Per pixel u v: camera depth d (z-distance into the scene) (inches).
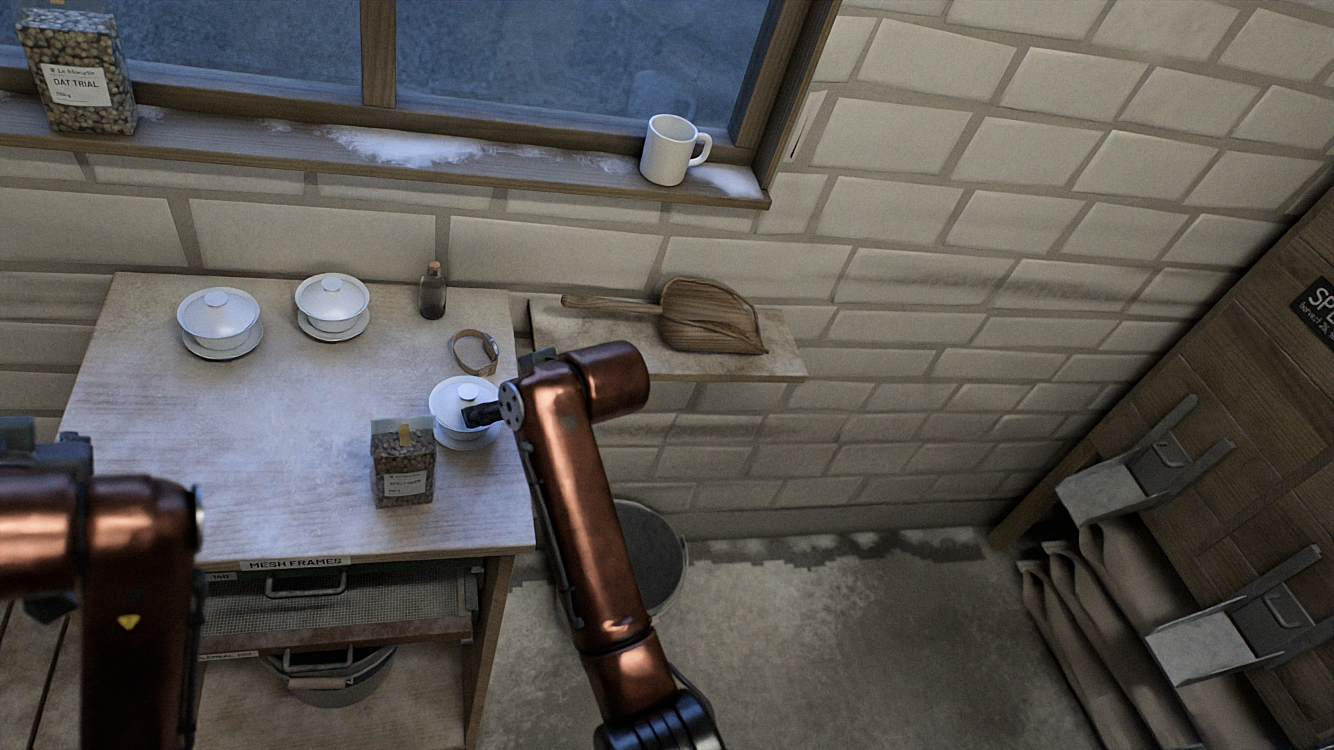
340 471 41.24
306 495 39.88
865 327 64.60
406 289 51.02
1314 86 54.95
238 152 41.78
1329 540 60.23
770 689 76.24
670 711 28.00
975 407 76.72
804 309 61.52
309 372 44.88
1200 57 51.07
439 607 52.76
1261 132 56.95
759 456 75.69
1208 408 69.43
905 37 45.80
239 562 36.99
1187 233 63.84
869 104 48.75
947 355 69.55
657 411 67.57
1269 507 64.43
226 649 47.34
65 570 18.47
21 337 49.05
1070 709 82.74
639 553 77.27
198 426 40.99
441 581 53.99
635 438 69.43
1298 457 62.39
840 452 78.22
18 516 17.88
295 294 45.07
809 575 85.87
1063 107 51.76
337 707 62.92
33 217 43.47
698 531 83.75
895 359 68.62
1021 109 51.35
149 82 41.69
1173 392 72.61
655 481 75.60
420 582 53.59
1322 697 60.54
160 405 41.26
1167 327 73.11
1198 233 64.10
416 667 66.60
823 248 57.07
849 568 87.85
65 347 50.28
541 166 47.57
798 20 46.22
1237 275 69.38
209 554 36.76
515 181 46.27
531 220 50.30
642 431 68.88
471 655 59.16
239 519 38.22
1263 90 54.31
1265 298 64.95
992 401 76.57
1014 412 79.20
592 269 54.18
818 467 79.27
